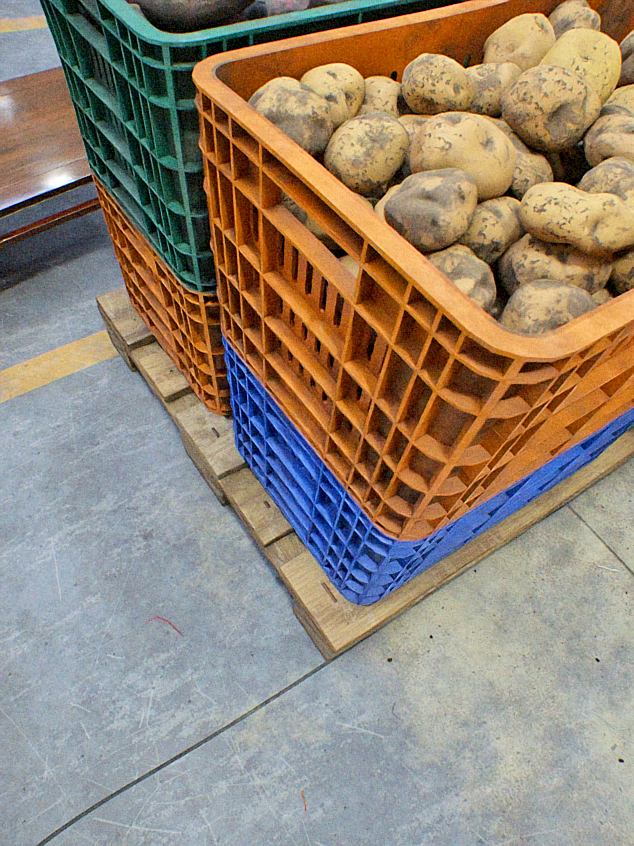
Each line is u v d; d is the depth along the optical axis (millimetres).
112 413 1112
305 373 531
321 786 801
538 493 849
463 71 426
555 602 965
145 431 1095
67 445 1069
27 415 1098
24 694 839
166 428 1101
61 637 889
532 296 348
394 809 789
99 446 1072
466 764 826
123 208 755
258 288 525
